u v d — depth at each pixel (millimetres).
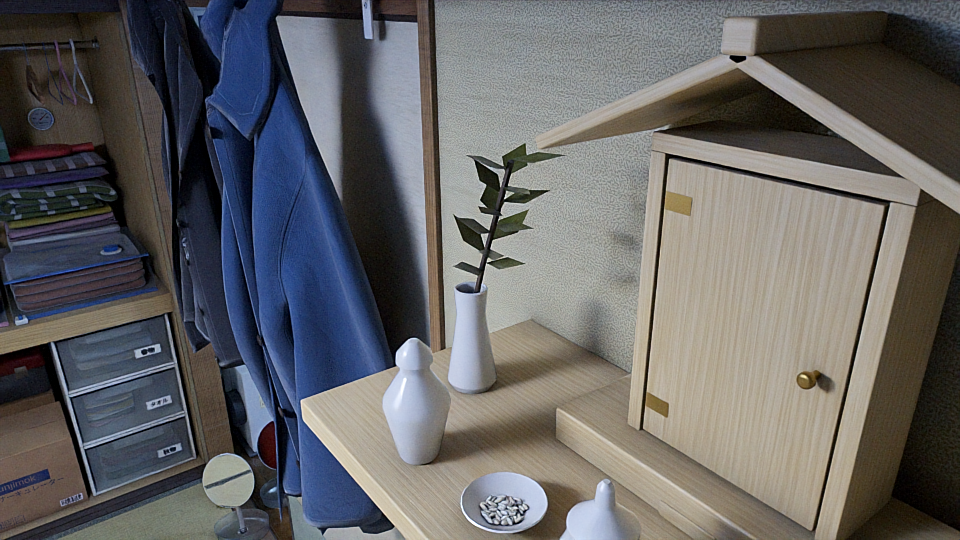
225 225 925
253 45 834
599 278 652
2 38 2667
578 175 642
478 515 461
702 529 442
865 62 360
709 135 421
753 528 417
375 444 548
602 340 669
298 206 924
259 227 917
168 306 2551
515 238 745
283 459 1129
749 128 440
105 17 2313
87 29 2666
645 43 545
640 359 491
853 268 352
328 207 860
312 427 598
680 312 452
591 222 643
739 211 398
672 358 467
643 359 489
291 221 930
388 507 494
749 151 383
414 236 969
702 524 442
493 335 719
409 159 929
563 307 706
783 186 372
